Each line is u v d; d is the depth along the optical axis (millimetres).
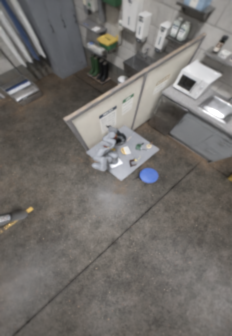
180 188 2250
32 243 1965
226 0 1148
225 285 1828
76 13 2246
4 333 1648
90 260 1904
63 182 2261
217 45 1332
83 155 2424
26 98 2680
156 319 1706
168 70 1497
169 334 1661
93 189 2229
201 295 1790
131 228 2044
